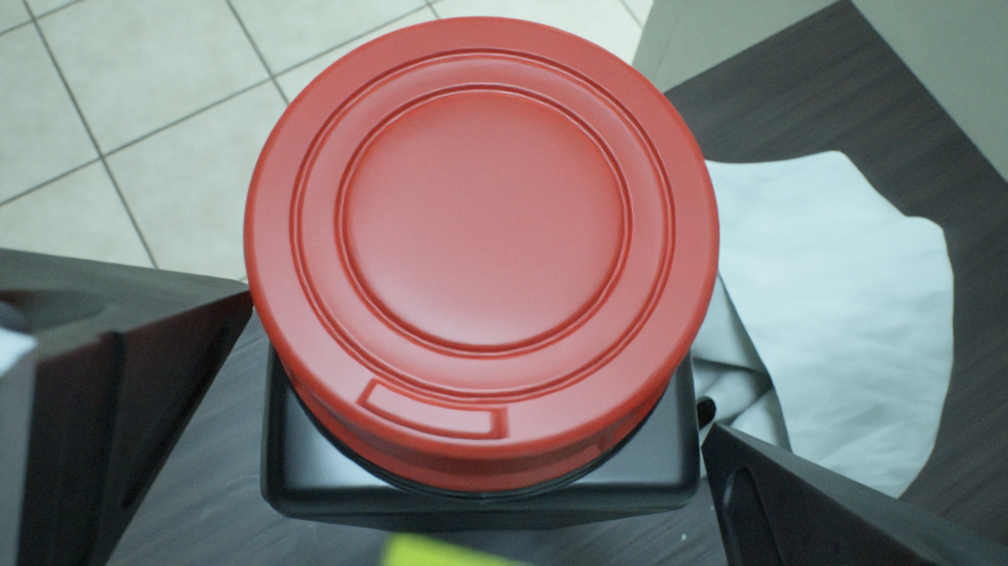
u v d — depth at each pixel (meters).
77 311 0.067
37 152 1.253
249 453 0.302
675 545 0.297
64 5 1.344
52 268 0.077
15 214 1.219
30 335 0.052
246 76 1.310
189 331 0.080
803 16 0.529
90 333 0.057
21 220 1.216
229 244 1.215
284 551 0.291
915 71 0.468
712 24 0.624
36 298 0.065
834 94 0.362
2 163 1.245
